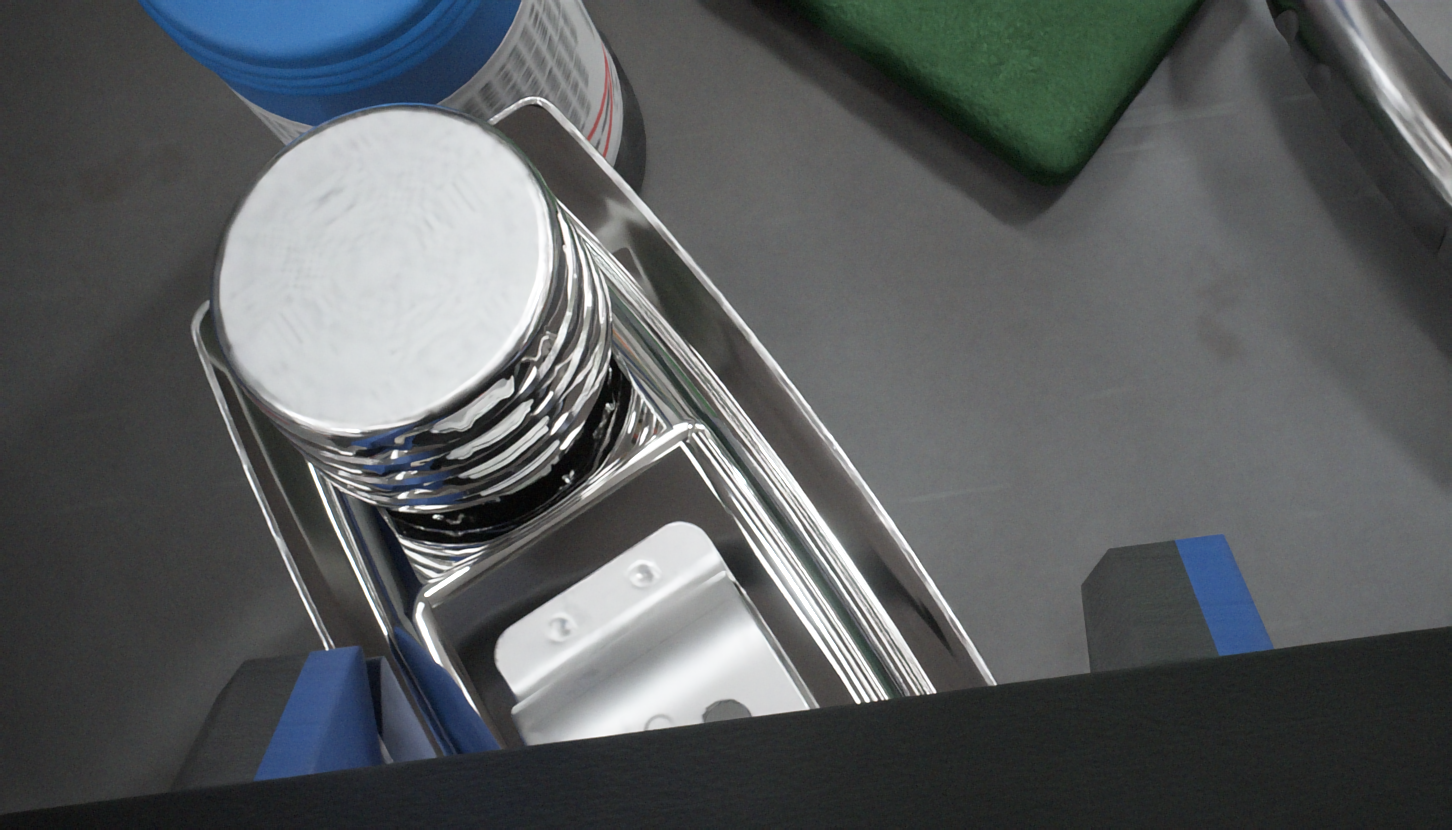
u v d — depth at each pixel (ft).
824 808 0.571
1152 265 1.145
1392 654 0.598
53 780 1.136
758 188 1.154
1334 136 1.149
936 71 1.128
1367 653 0.600
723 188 1.155
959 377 1.143
